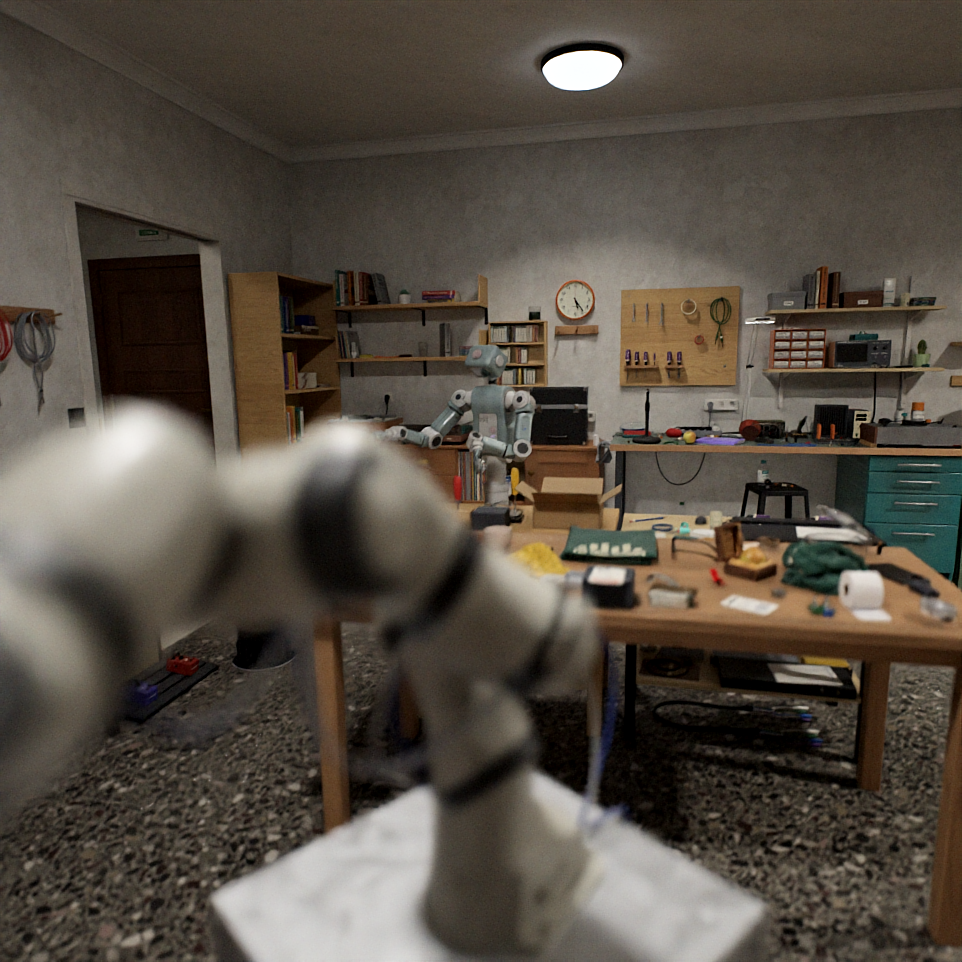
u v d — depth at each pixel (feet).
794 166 13.503
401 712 8.484
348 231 15.704
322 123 13.914
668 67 11.455
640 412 14.928
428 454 14.607
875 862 6.327
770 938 5.517
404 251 15.493
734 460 14.660
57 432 9.830
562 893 2.603
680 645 5.562
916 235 13.237
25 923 5.767
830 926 5.625
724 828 6.811
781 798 7.260
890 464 11.990
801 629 5.139
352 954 2.385
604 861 2.810
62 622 0.898
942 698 9.319
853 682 8.099
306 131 14.383
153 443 1.157
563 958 2.358
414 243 15.413
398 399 16.101
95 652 0.928
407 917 2.541
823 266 13.114
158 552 1.065
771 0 9.342
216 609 1.418
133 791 7.531
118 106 10.790
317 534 1.275
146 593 1.035
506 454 9.640
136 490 1.077
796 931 5.581
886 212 13.285
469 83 12.004
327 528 1.272
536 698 9.472
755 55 11.044
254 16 9.582
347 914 2.558
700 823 6.888
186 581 1.128
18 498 0.994
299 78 11.694
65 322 9.917
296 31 10.032
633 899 2.610
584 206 14.487
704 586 6.075
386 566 1.341
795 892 5.986
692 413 14.692
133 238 16.933
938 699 9.293
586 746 8.283
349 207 15.607
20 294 9.199
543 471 14.143
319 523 1.275
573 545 6.984
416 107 13.107
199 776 7.788
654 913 2.543
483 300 14.852
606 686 9.751
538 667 2.115
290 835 6.796
